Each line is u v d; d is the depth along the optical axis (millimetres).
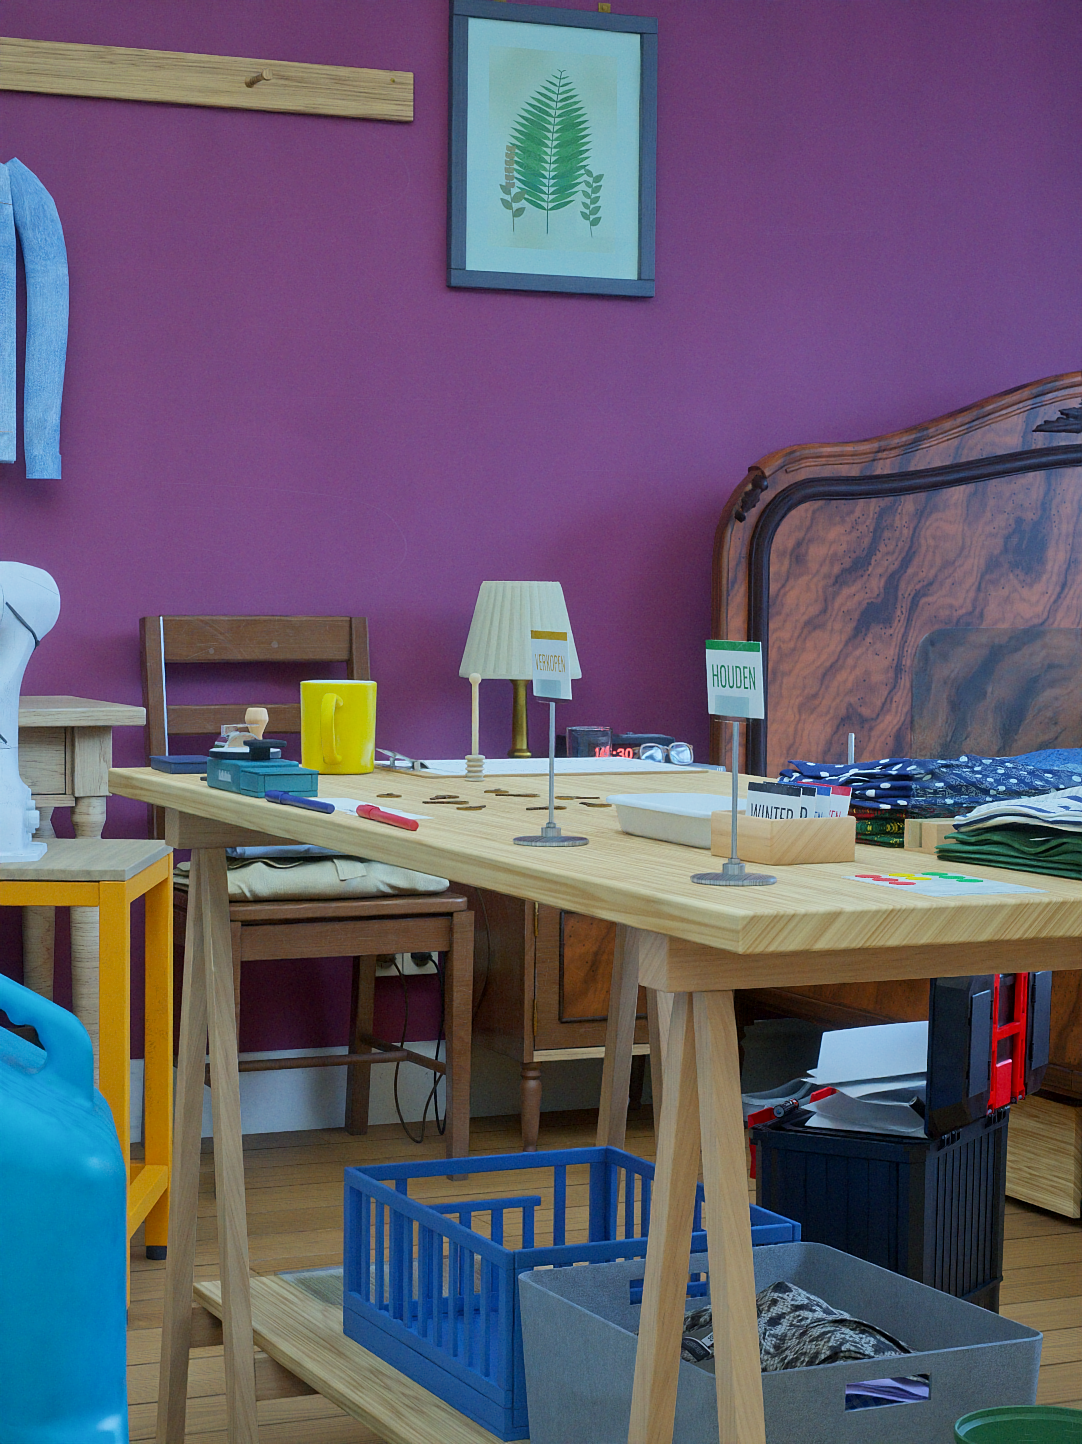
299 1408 3385
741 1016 5189
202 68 4882
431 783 2930
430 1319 2973
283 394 4995
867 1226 3063
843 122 5428
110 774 3095
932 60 5502
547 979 4850
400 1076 5145
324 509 5038
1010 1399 2336
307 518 5026
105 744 4475
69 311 4828
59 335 4745
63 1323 2292
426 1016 5175
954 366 5562
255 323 4966
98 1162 2319
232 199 4936
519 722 5046
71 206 4819
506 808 2631
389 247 5061
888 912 1885
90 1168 2307
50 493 4833
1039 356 5642
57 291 4739
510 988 4884
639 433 5286
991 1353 2322
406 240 5074
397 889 4628
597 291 5209
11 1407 2275
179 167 4893
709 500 5355
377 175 5044
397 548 5100
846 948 1874
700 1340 2421
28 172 4715
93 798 4475
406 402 5091
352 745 3031
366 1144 4951
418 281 5088
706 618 5366
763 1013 5466
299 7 4966
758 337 5379
